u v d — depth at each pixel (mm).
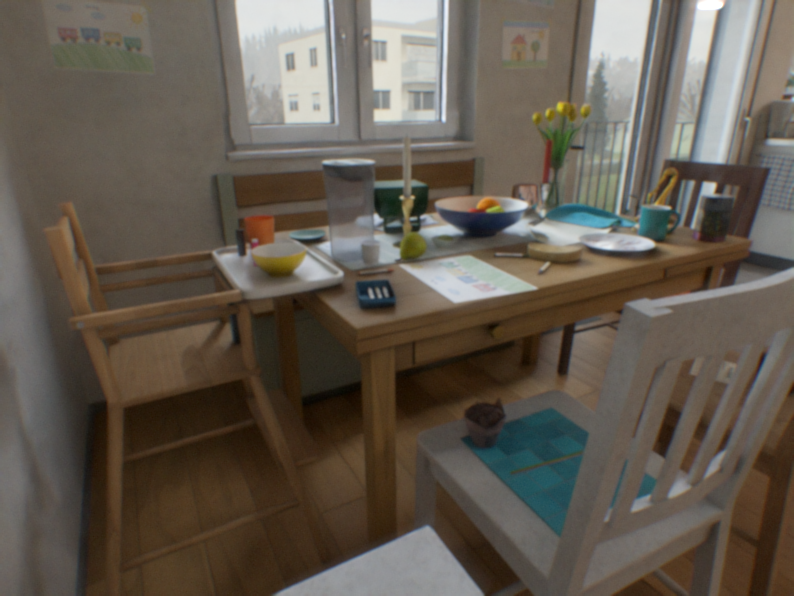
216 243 2008
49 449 1209
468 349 1127
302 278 1124
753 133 3585
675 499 740
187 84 1787
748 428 765
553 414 1142
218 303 993
